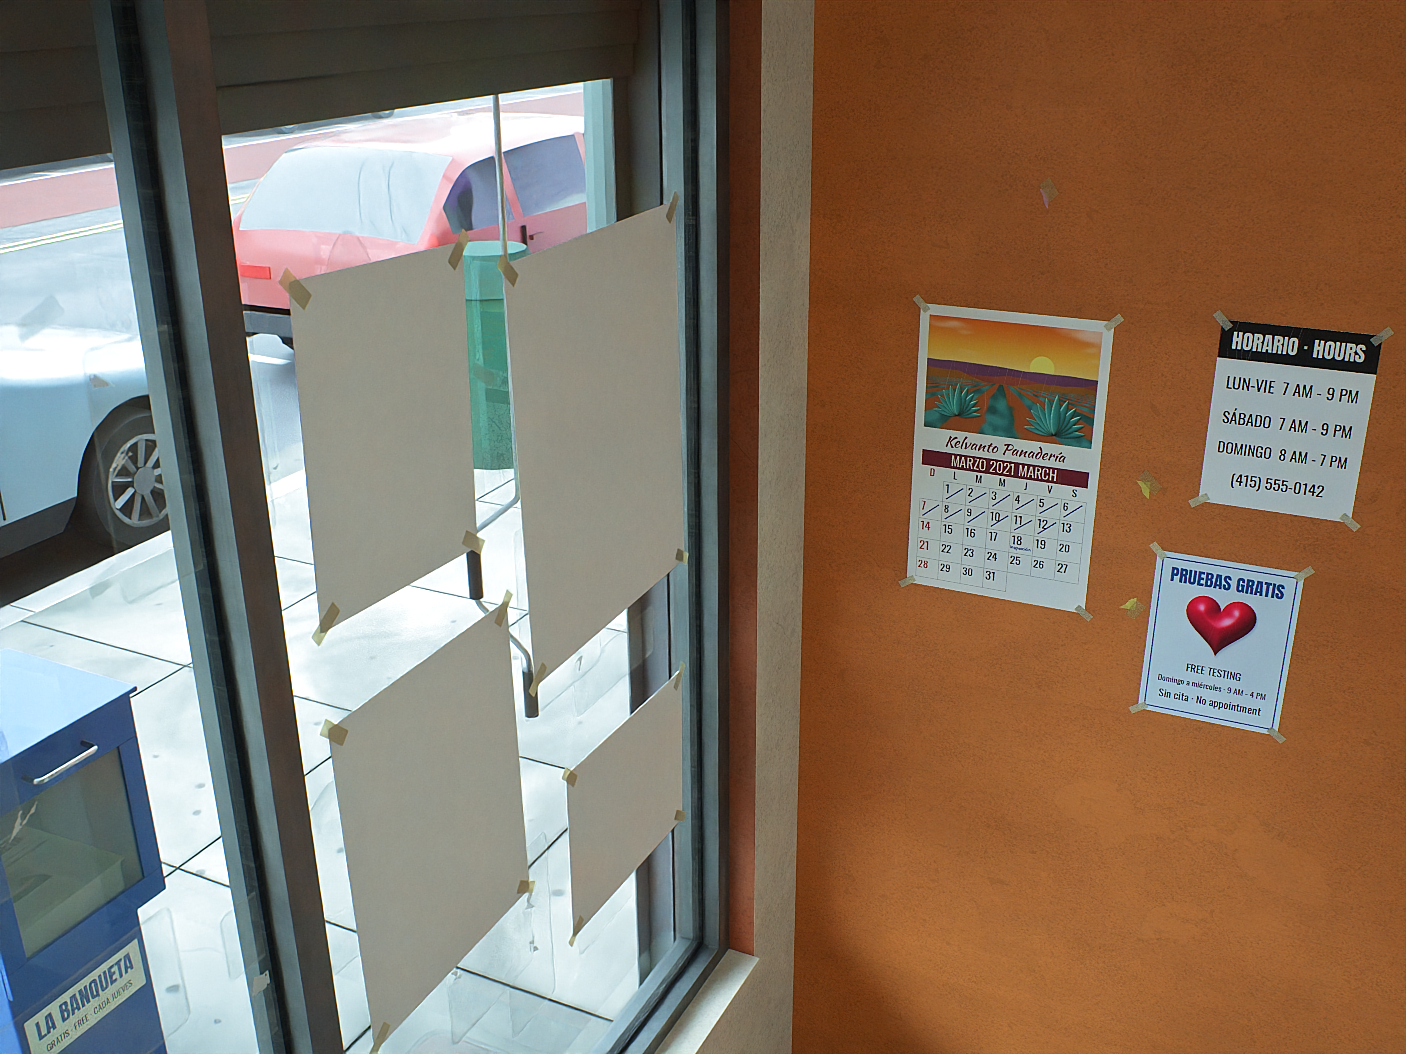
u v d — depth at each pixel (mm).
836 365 2277
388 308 1424
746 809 2421
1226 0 1841
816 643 2478
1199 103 1900
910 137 2095
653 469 2037
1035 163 2026
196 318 1154
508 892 1843
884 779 2514
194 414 1194
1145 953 2398
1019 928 2495
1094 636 2240
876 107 2102
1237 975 2333
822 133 2153
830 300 2243
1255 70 1855
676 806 2313
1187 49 1883
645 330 1945
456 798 1690
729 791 2424
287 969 1412
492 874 1797
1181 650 2181
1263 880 2253
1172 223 1971
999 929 2515
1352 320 1908
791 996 2782
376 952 1585
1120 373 2077
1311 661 2096
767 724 2399
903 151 2107
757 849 2455
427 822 1640
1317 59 1817
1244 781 2210
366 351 1403
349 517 1421
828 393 2301
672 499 2111
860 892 2625
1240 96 1874
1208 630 2151
